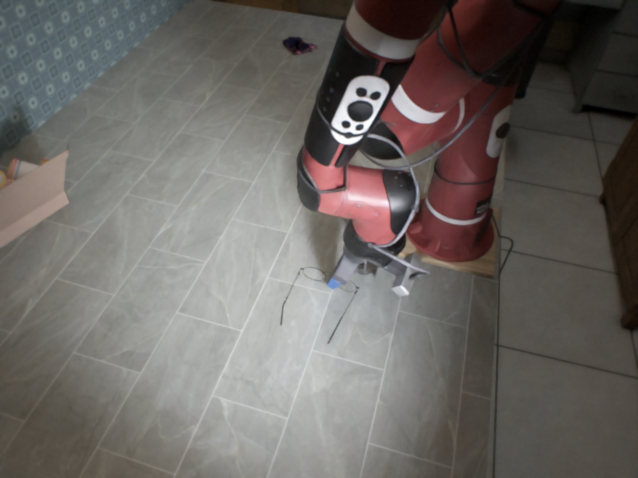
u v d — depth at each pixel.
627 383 1.745
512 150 2.674
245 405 0.881
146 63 1.709
